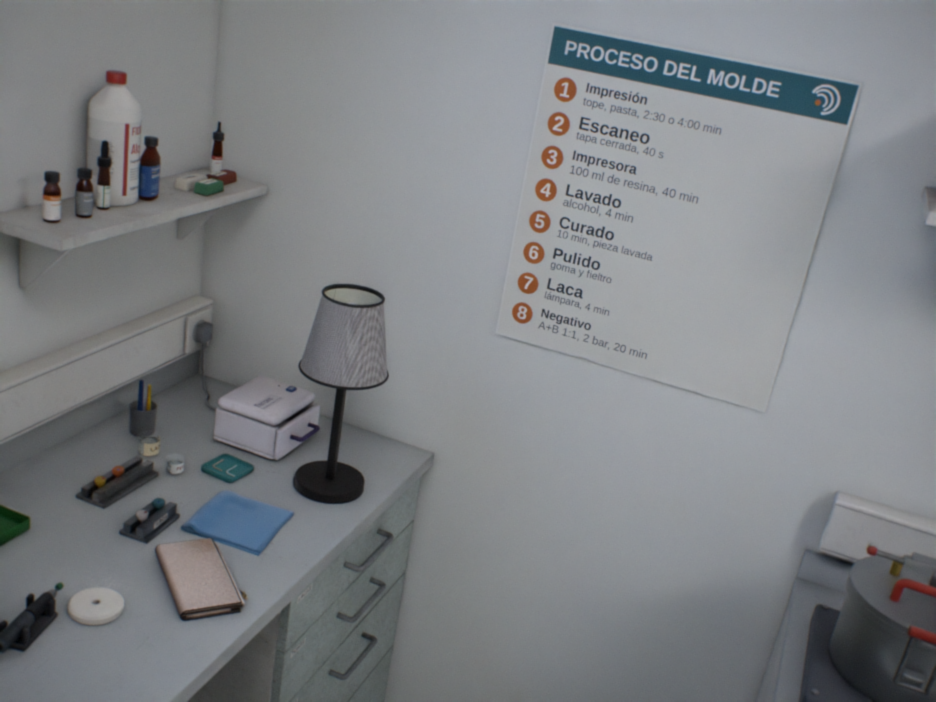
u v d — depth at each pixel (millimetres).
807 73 1710
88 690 1392
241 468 1997
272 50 2073
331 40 2019
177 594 1583
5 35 1602
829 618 1765
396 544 2181
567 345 2009
